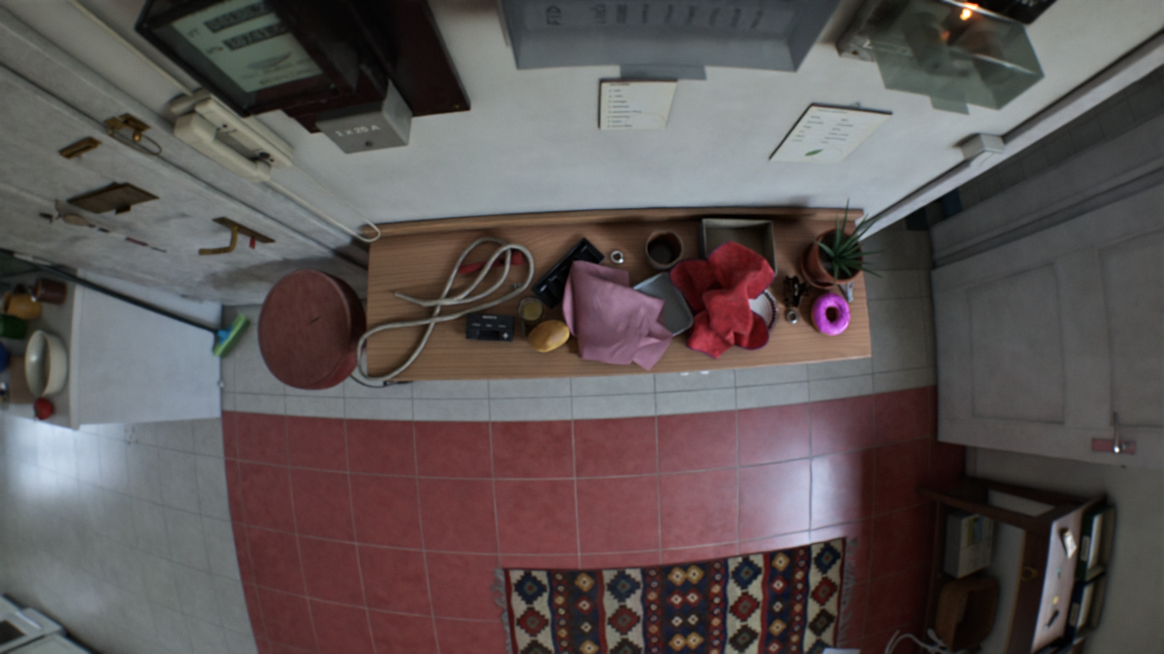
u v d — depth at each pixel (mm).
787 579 1789
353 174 820
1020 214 1409
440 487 1842
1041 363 1272
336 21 338
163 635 1625
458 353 1115
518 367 1112
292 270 1375
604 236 1161
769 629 1751
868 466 1872
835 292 1149
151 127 482
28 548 1616
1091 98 465
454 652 1721
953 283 1820
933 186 925
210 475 1806
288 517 1795
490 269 1146
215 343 1868
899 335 1962
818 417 1905
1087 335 1054
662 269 1110
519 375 1109
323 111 476
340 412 1878
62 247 812
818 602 1769
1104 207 962
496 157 818
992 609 1419
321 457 1845
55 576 1607
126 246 908
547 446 1877
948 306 1859
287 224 985
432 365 1109
